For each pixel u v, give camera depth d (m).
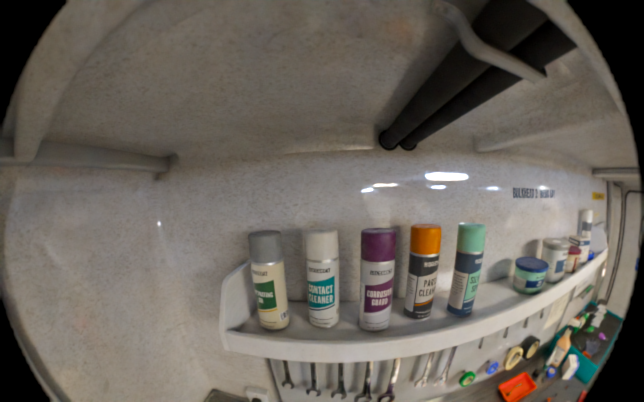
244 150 0.460
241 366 0.532
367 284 0.334
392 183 0.438
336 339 0.324
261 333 0.342
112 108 0.157
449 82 0.139
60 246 0.158
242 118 0.327
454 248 0.434
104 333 0.223
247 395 0.511
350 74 0.206
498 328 0.241
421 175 0.429
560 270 0.252
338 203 0.453
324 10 0.103
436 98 0.176
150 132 0.289
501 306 0.296
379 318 0.329
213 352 0.539
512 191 0.399
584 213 0.300
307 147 0.447
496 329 0.241
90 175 0.246
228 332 0.294
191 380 0.473
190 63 0.143
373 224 0.450
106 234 0.300
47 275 0.109
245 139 0.439
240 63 0.167
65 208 0.179
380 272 0.322
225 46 0.133
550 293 0.218
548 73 0.077
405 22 0.107
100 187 0.282
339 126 0.404
